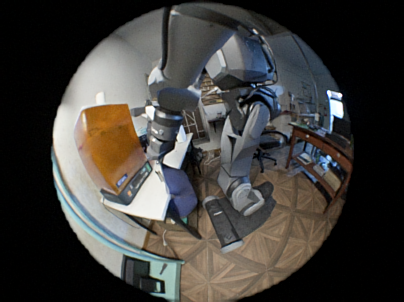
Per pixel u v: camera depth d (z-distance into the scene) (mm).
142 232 573
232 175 365
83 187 193
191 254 461
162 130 216
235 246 374
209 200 811
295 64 785
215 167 1641
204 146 2154
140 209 268
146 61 972
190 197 468
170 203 386
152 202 302
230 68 185
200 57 63
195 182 1394
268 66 175
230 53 148
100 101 247
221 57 171
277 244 309
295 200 585
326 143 285
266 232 477
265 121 266
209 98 1673
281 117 1441
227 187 390
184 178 461
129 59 530
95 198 272
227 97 305
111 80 408
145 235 580
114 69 373
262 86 224
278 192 802
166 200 307
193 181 1426
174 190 351
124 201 265
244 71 177
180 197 408
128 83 698
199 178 1463
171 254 452
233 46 125
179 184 402
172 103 186
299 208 473
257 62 158
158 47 778
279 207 636
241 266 264
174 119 207
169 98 176
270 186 602
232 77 213
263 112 251
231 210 693
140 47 559
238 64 166
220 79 255
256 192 609
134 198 327
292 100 1398
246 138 279
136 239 447
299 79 1059
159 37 511
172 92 169
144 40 431
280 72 1166
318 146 412
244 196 380
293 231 316
